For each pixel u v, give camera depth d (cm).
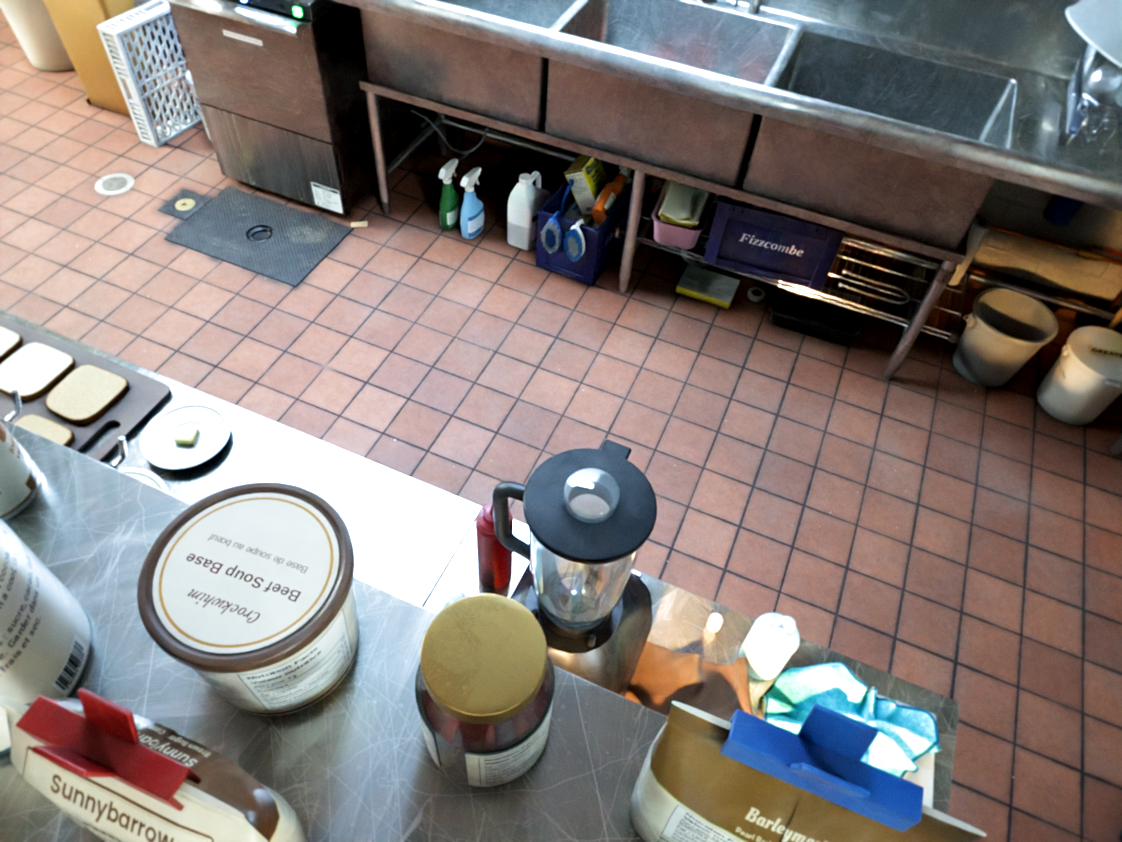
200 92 301.7
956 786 195.4
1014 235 289.3
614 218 295.8
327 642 50.5
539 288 302.3
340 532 51.4
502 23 237.1
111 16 322.3
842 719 36.6
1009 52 242.8
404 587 123.6
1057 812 192.8
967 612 225.5
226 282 295.5
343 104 290.6
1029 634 222.2
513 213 304.8
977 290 314.8
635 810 48.7
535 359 278.8
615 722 56.1
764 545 235.9
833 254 264.0
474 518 132.3
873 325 298.8
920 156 215.2
